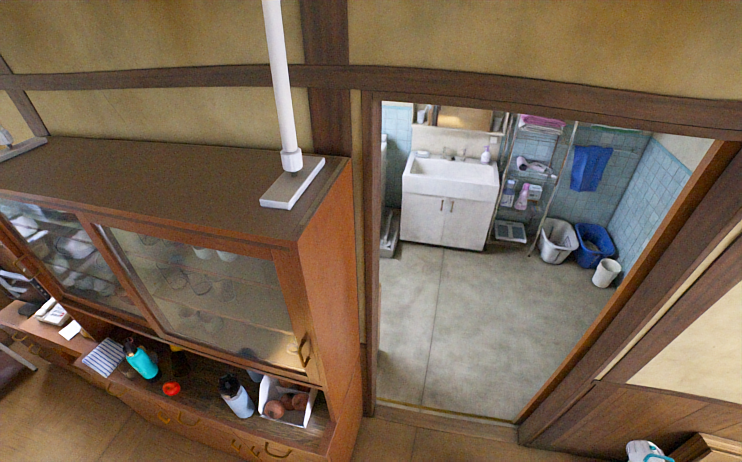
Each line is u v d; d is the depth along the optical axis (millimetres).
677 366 1085
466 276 3024
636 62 585
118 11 780
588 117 673
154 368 1301
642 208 2572
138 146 1002
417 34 670
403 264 3172
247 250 676
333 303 923
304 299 725
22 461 1752
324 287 821
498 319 2625
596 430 1524
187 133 981
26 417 1946
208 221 670
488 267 3106
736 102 571
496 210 2975
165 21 772
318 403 1280
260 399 1161
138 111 974
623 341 1066
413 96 752
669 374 1123
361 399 1802
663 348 1038
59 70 948
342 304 1027
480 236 3087
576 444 1677
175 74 855
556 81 649
